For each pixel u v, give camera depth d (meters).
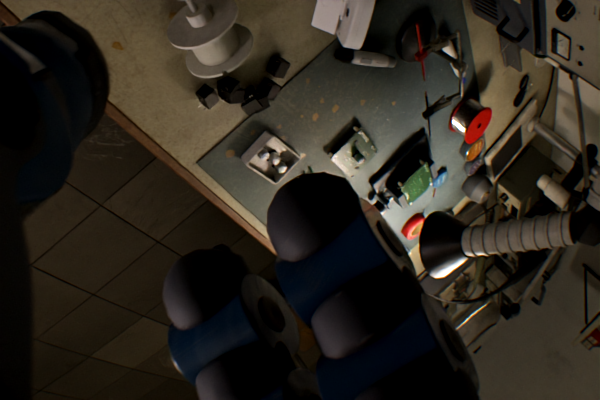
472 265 1.182
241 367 0.092
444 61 0.727
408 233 0.944
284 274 0.096
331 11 0.547
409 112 0.750
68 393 2.222
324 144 0.689
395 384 0.068
